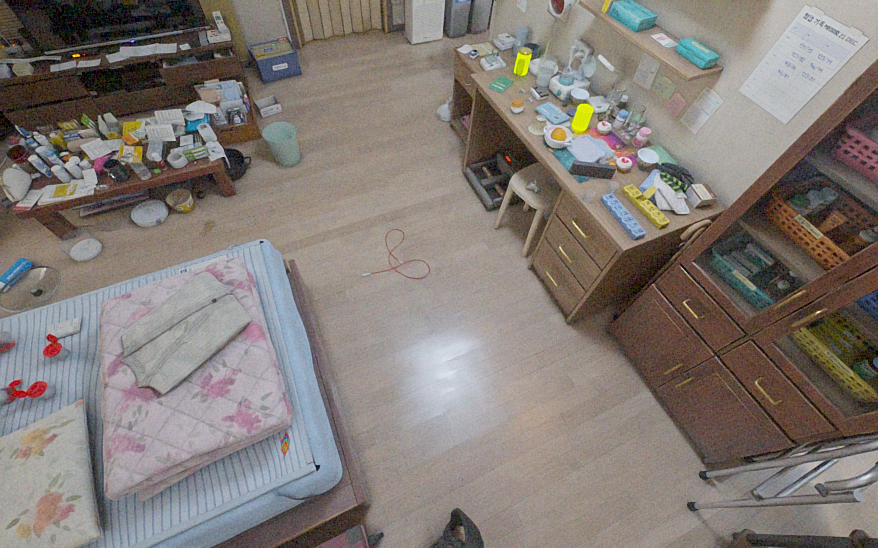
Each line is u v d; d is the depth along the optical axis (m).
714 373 1.522
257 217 2.478
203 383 1.194
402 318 2.112
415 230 2.459
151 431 1.113
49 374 1.358
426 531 1.580
